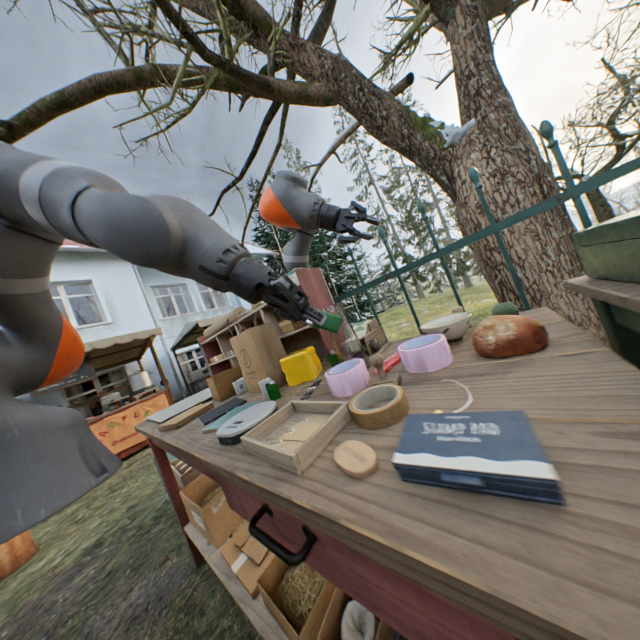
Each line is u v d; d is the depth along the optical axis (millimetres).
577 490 137
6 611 1326
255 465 311
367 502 185
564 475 148
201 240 317
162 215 280
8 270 404
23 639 1098
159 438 690
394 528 156
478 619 151
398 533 152
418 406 299
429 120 1668
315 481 233
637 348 364
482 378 306
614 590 96
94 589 1233
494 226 731
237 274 332
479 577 116
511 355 331
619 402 186
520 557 117
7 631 1182
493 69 1421
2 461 408
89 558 1510
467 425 201
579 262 1307
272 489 248
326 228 632
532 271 1373
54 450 453
